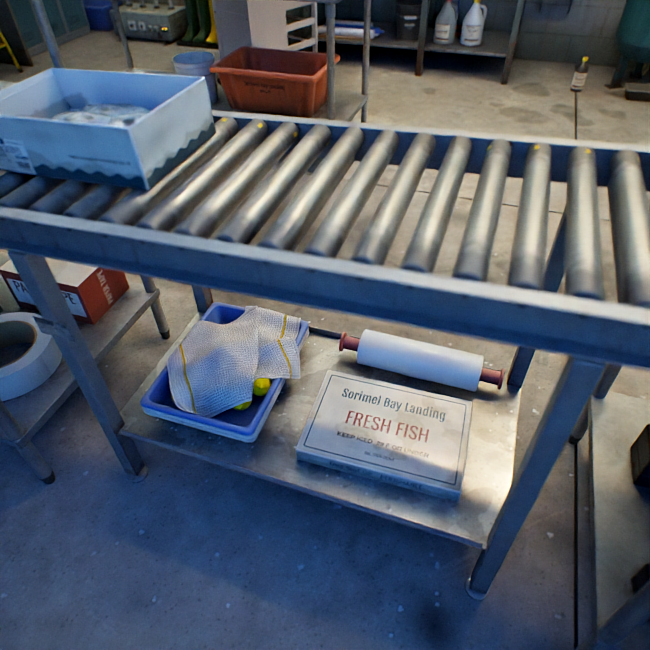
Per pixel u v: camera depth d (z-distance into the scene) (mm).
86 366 1186
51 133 921
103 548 1374
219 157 1028
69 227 868
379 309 784
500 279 2178
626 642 996
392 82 3922
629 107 3508
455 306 740
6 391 1427
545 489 1480
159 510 1449
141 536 1396
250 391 1327
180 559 1350
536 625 1227
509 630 1220
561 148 1002
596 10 3907
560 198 2651
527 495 930
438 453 1252
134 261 910
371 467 1227
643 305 652
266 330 1501
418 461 1237
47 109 1147
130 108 1080
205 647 1203
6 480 1523
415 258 741
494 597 1273
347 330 1966
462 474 1211
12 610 1266
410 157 980
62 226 872
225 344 1398
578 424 1522
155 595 1287
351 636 1215
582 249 737
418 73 4002
